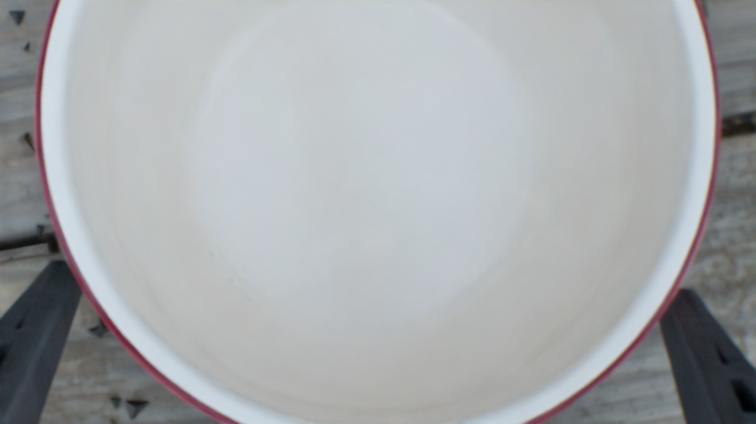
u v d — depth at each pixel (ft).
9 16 0.890
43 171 0.624
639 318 0.588
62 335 0.653
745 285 0.823
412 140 0.822
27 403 0.587
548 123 0.801
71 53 0.632
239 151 0.834
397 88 0.825
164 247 0.798
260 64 0.835
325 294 0.823
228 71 0.837
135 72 0.779
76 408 0.870
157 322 0.669
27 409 0.587
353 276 0.822
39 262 0.878
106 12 0.679
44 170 0.624
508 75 0.815
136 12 0.742
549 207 0.797
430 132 0.821
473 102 0.819
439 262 0.816
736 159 0.828
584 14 0.733
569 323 0.704
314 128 0.829
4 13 0.890
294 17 0.835
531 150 0.811
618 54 0.710
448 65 0.822
